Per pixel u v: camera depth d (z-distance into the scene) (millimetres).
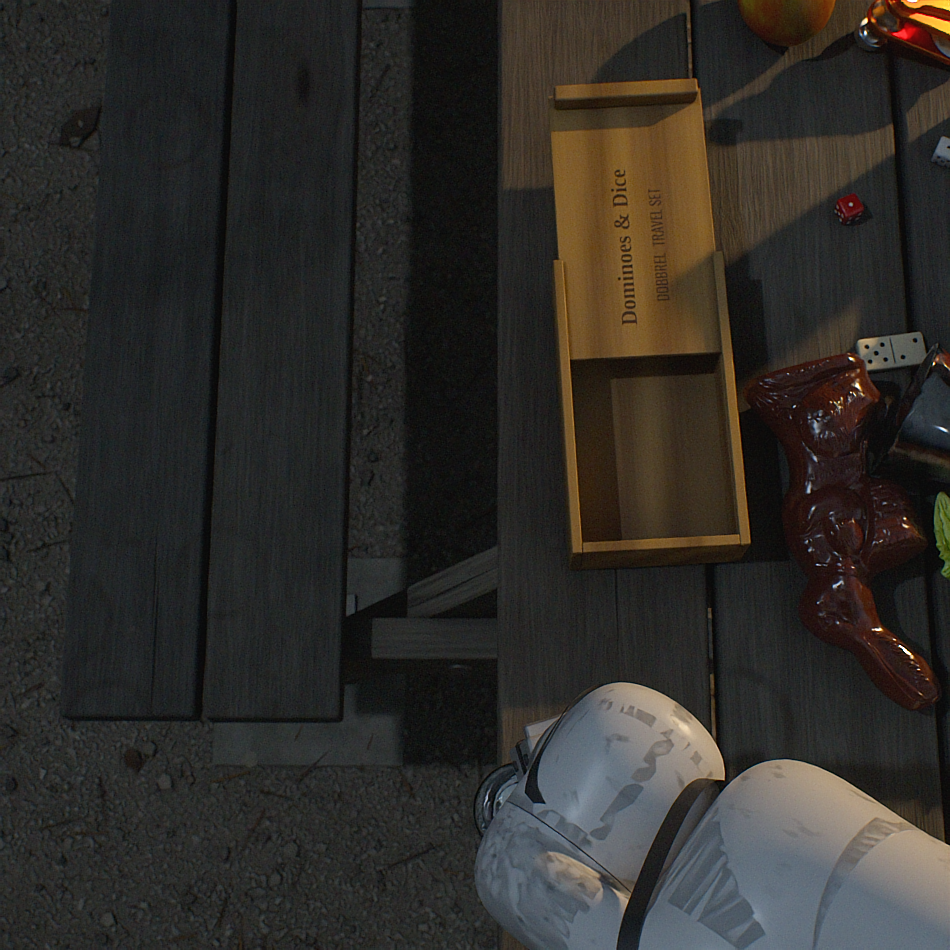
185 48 1610
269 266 1544
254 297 1536
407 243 2025
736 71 1243
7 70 2104
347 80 1596
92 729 1869
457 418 1961
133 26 1618
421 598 1508
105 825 1839
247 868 1823
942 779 1117
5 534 1930
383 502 1935
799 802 637
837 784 648
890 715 1108
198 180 1570
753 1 1200
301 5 1620
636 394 1169
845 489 1090
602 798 690
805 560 1097
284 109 1589
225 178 1588
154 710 1431
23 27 2121
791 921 610
